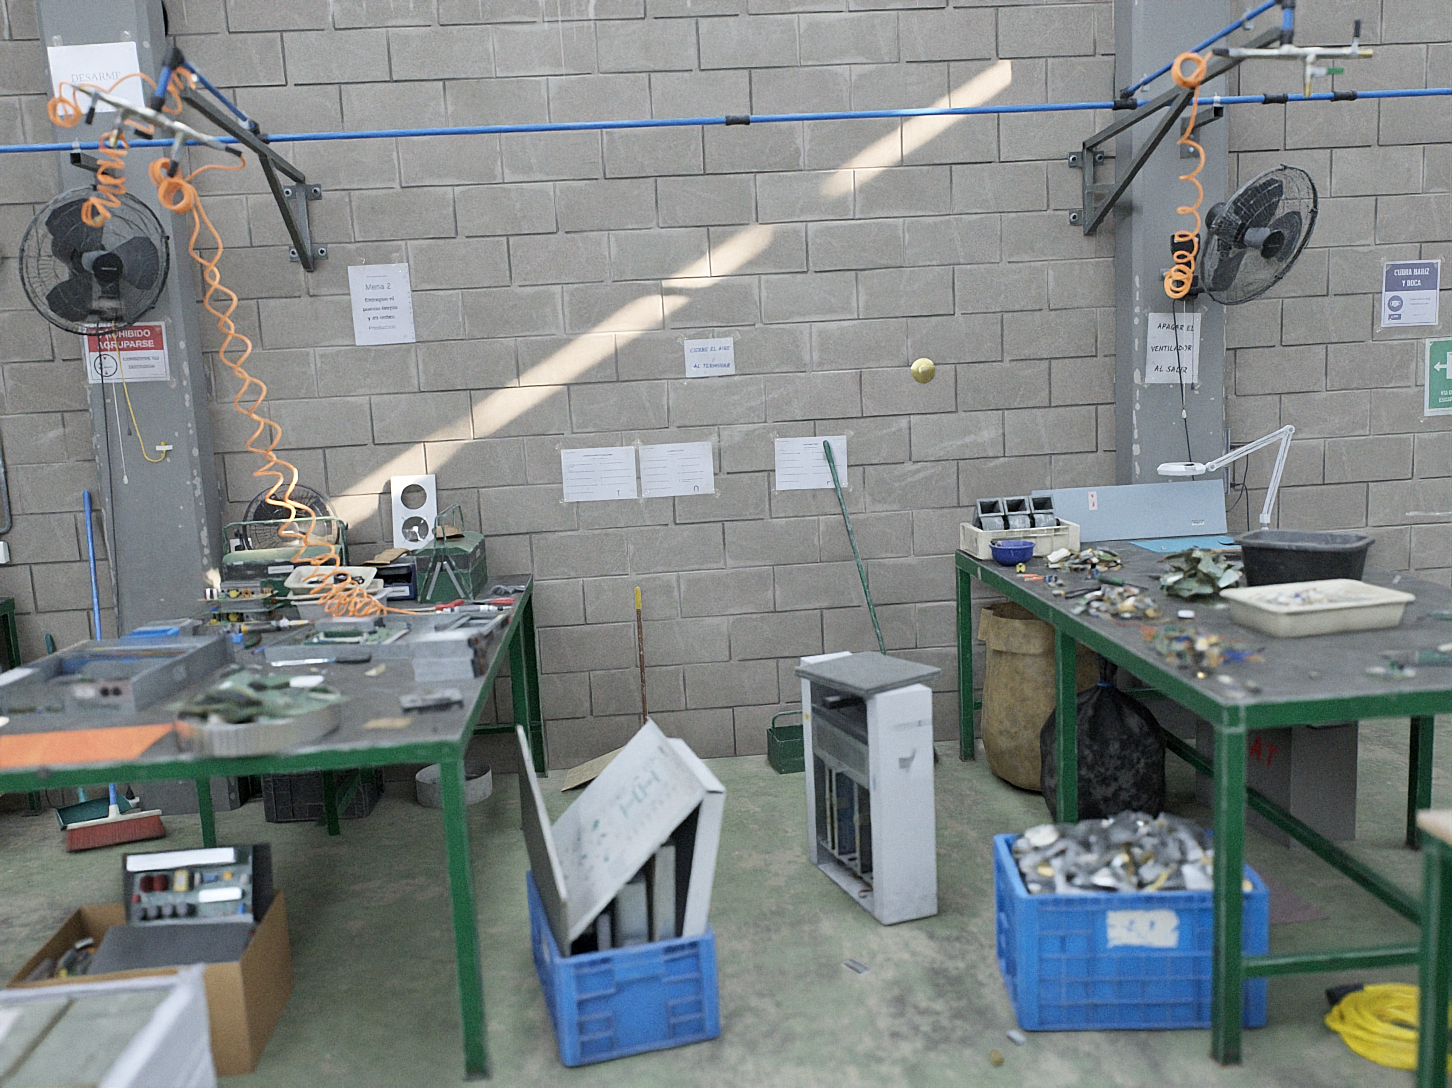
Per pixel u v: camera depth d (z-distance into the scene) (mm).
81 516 4971
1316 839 3537
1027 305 5127
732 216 4986
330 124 4817
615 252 4971
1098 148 5051
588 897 3104
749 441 5125
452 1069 3051
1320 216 5163
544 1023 3243
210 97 4771
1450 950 2230
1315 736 4032
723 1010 3260
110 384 4700
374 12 4769
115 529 4782
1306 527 5364
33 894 4253
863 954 3523
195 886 3362
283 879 4269
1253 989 3018
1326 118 5103
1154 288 4943
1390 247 5207
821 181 4989
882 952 3529
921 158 5004
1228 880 2821
